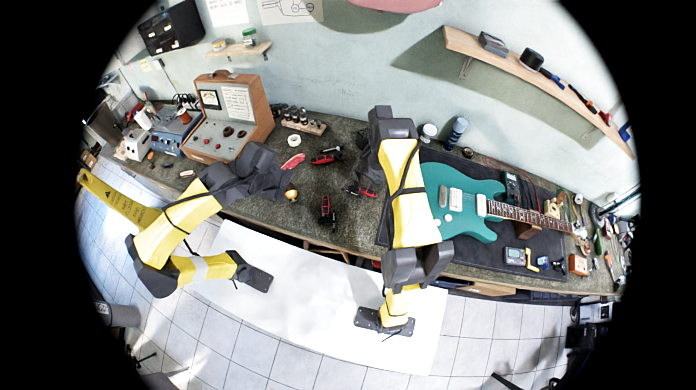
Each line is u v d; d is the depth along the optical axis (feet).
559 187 2.695
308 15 1.737
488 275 2.026
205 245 4.500
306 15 1.739
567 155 2.190
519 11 1.075
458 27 1.496
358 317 1.933
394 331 1.672
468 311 4.099
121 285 3.523
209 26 1.865
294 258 2.218
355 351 1.789
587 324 2.928
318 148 2.732
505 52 1.207
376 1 1.216
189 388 2.693
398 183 1.005
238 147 2.339
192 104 3.073
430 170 2.436
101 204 4.625
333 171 2.567
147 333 3.110
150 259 0.775
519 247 2.178
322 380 3.323
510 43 1.405
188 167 2.513
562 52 1.160
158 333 3.206
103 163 5.589
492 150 2.758
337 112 3.023
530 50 1.112
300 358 3.525
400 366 1.718
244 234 2.303
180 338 3.299
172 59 2.377
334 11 1.665
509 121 2.222
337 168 2.592
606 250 2.145
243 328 3.699
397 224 1.018
